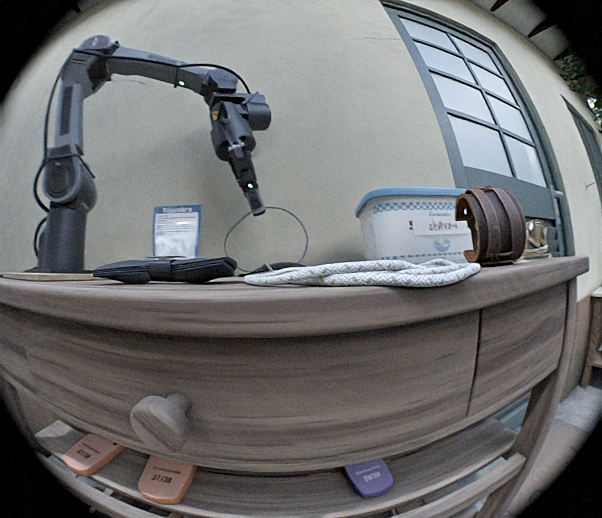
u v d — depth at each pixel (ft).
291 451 0.300
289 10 1.596
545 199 1.828
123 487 0.332
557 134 1.878
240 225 1.341
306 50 1.525
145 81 1.388
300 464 0.303
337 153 1.435
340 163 1.429
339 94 1.491
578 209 1.754
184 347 0.306
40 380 0.247
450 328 0.342
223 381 0.306
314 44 1.542
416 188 0.777
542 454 0.867
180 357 0.303
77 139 0.587
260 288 0.350
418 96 1.564
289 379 0.314
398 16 1.982
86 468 0.304
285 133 1.421
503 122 1.925
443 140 1.533
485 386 0.341
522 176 1.857
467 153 1.781
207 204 1.337
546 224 1.865
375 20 1.676
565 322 0.381
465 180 1.690
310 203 1.387
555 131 1.877
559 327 0.378
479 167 1.780
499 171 1.811
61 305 0.239
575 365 1.482
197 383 0.301
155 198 1.311
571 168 1.835
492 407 0.341
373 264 0.335
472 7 2.205
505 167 1.831
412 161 1.480
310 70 1.499
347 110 1.479
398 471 0.550
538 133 1.931
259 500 0.454
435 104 1.758
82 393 0.267
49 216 0.502
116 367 0.287
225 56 1.463
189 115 1.384
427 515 0.305
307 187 1.395
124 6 1.512
